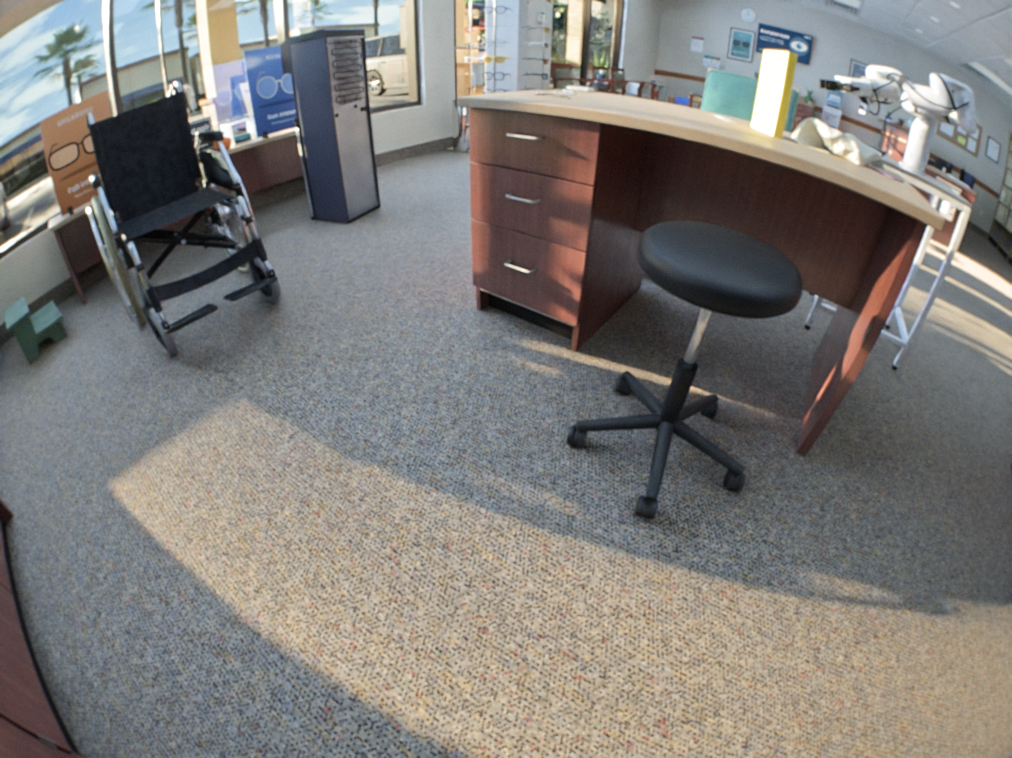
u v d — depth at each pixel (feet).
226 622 2.332
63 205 4.685
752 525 2.983
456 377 4.297
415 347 4.666
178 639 2.166
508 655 2.334
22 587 2.016
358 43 6.075
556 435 3.729
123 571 2.456
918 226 2.016
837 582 2.520
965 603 2.039
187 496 3.073
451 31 10.619
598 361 4.519
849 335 3.174
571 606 2.579
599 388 4.197
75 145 4.404
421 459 3.508
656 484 3.006
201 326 5.021
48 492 2.846
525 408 3.978
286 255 6.602
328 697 2.060
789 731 1.769
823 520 2.953
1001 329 5.805
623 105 3.456
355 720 1.972
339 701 2.050
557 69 14.614
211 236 5.246
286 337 4.809
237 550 2.761
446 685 2.181
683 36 20.020
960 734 1.076
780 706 1.915
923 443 3.509
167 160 4.686
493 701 2.114
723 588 2.610
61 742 0.951
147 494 3.035
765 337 4.955
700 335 2.814
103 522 2.746
